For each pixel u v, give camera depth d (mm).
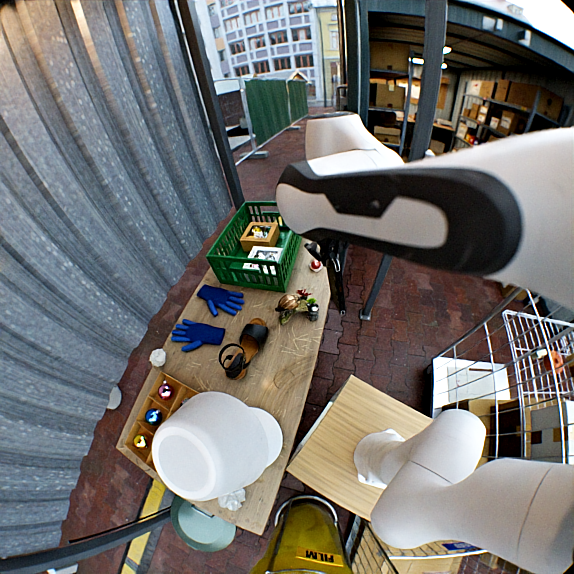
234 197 1069
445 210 79
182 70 486
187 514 579
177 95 533
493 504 73
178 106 563
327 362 1440
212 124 743
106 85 294
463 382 1008
